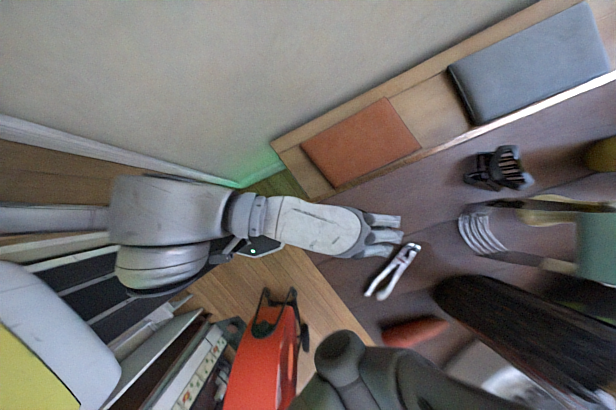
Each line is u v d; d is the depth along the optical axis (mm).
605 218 131
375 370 174
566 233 244
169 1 170
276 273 1165
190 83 262
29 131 222
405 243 277
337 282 309
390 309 308
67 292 238
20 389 108
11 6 137
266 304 1236
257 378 574
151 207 92
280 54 276
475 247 264
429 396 133
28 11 143
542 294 268
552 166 228
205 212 105
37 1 140
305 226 114
